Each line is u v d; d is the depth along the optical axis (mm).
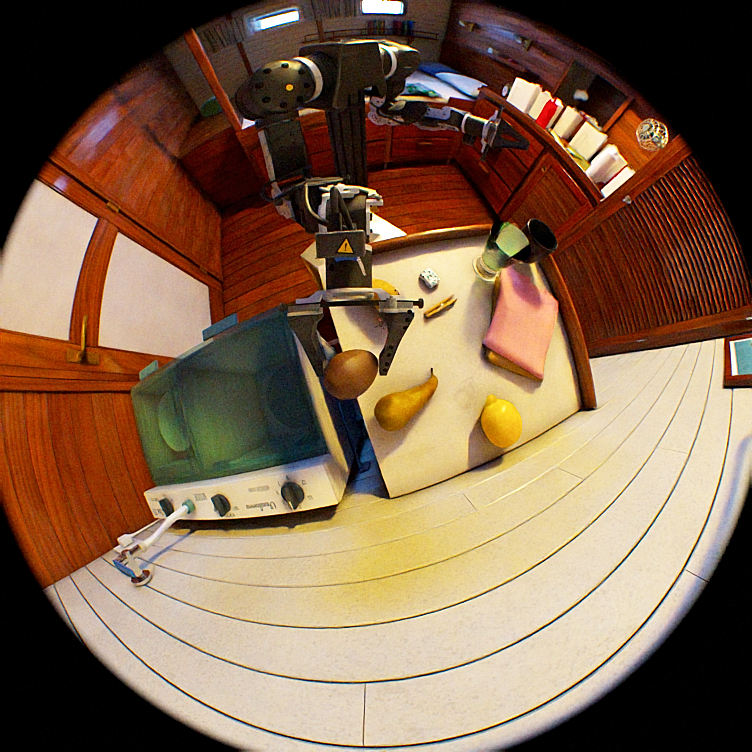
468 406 401
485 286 409
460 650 76
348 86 153
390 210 1317
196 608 126
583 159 436
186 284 907
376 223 826
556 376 402
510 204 1042
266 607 157
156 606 95
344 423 618
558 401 400
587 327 758
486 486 322
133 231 455
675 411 135
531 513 208
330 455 395
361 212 202
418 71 669
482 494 305
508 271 396
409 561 217
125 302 480
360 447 893
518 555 156
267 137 184
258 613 145
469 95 610
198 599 146
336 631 124
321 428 410
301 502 337
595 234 498
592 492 170
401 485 397
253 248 1315
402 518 322
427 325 407
